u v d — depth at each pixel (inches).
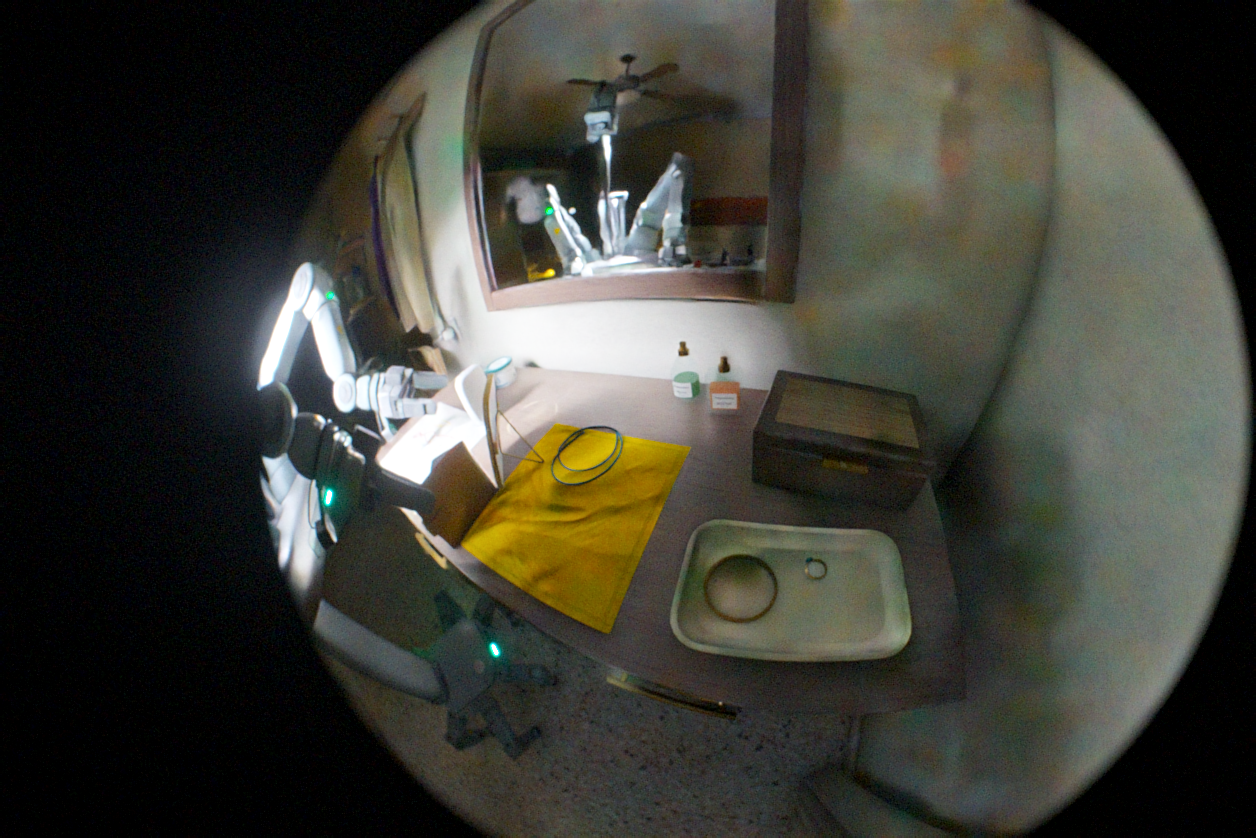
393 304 18.33
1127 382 5.46
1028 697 5.57
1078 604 5.84
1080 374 8.64
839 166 11.14
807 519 12.11
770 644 7.74
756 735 22.09
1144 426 4.42
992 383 16.72
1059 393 10.28
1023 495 12.42
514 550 9.43
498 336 21.74
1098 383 7.36
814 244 14.16
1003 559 12.72
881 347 17.19
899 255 13.49
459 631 17.75
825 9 4.24
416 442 13.58
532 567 9.04
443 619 18.43
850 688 6.57
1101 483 6.69
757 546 10.78
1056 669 5.05
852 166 10.99
